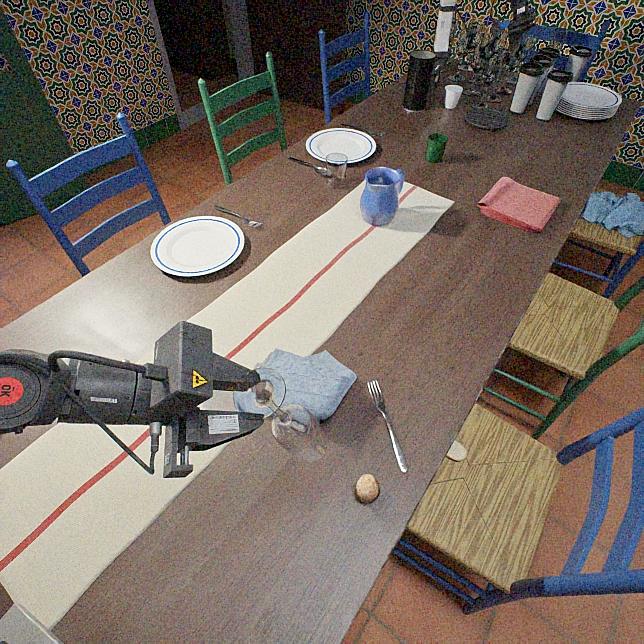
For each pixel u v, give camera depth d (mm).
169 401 325
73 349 929
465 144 1533
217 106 1562
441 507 992
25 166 2313
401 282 1065
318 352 922
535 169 1419
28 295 2064
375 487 705
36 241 2336
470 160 1459
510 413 1642
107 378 347
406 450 776
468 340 943
